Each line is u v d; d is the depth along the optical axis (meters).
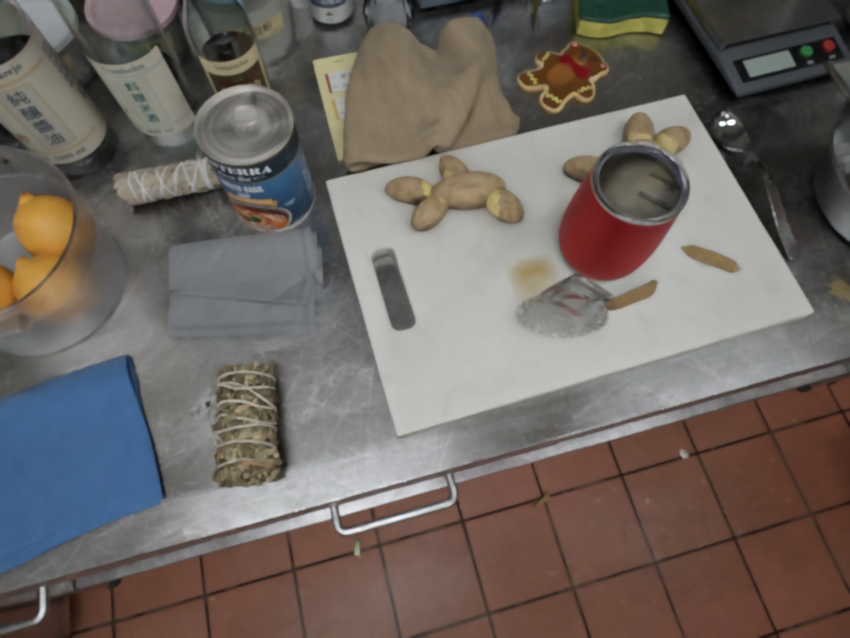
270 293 0.537
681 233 0.554
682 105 0.614
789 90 0.646
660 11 0.655
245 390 0.464
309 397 0.509
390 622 1.192
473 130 0.612
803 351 0.529
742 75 0.630
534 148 0.591
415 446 0.493
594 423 0.502
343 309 0.541
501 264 0.540
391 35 0.617
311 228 0.574
